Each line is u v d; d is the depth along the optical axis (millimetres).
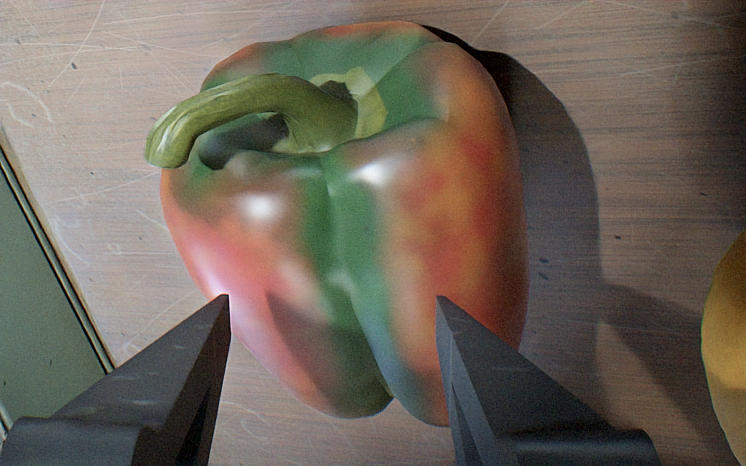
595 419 221
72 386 609
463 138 281
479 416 229
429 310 285
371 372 308
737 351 266
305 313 290
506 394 230
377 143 280
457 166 278
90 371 619
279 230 281
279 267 283
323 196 282
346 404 314
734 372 266
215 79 319
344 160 282
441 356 267
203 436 254
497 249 290
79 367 614
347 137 300
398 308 285
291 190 281
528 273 307
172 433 230
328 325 292
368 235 280
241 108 282
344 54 316
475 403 232
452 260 282
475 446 247
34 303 596
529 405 226
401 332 289
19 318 588
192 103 279
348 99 308
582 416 222
